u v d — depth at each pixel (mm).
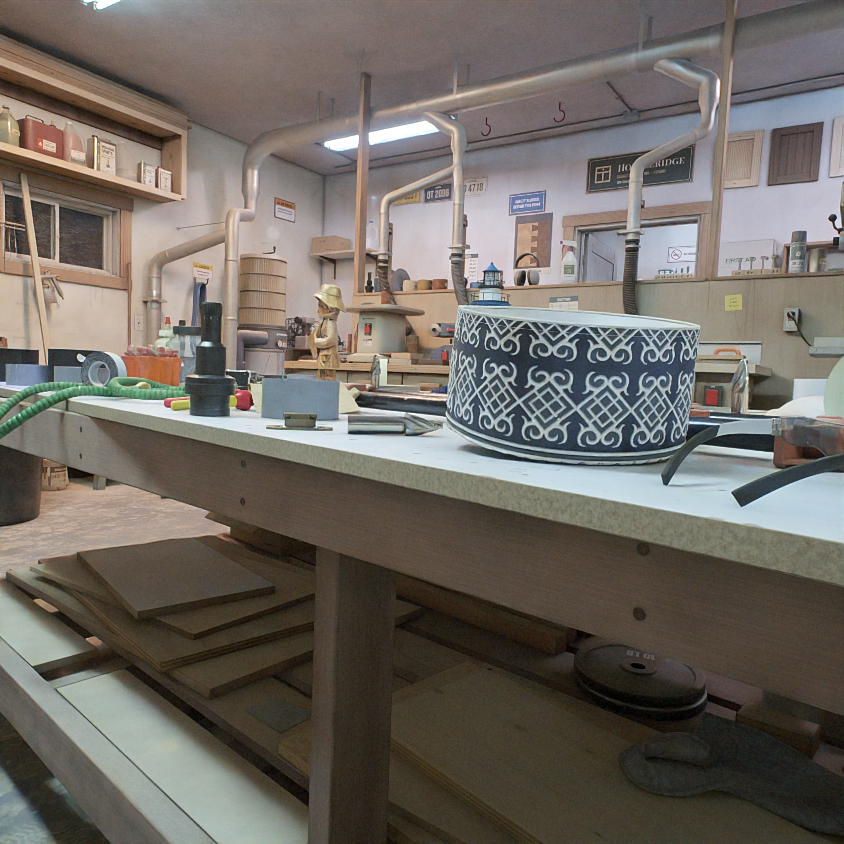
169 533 3188
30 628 1390
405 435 688
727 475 472
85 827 1154
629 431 495
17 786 1258
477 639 1419
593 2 3550
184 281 5537
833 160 4422
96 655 1304
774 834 763
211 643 1254
